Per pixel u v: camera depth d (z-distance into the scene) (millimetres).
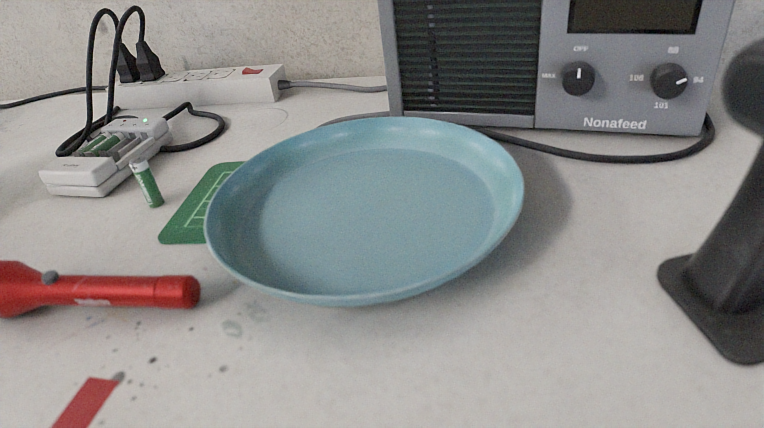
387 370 269
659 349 257
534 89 441
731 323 258
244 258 352
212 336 305
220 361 288
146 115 651
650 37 384
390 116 505
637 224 344
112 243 405
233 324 312
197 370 284
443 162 432
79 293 320
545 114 451
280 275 333
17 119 718
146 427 255
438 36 440
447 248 336
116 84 675
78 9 716
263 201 414
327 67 697
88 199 475
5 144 636
